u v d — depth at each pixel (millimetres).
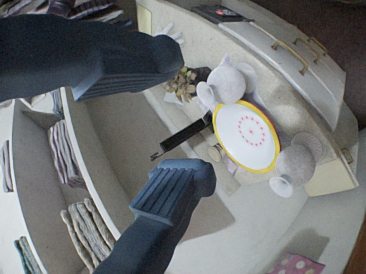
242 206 555
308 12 434
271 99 261
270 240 491
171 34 415
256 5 605
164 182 68
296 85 239
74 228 277
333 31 381
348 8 227
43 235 252
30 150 396
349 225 227
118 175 564
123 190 524
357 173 347
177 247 470
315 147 204
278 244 463
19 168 294
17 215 385
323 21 395
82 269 295
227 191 564
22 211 226
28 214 243
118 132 640
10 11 165
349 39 324
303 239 371
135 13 903
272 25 387
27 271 162
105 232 281
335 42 408
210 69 369
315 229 361
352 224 218
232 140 424
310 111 202
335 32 374
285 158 203
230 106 334
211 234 501
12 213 379
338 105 255
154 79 58
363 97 396
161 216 50
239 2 552
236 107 330
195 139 644
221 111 370
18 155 312
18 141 335
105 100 705
